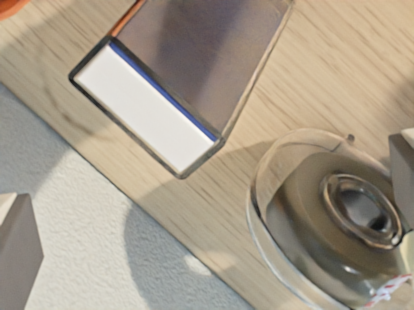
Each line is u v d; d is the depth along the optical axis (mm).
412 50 344
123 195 416
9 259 115
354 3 341
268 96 369
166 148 270
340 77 357
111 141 401
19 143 391
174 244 419
